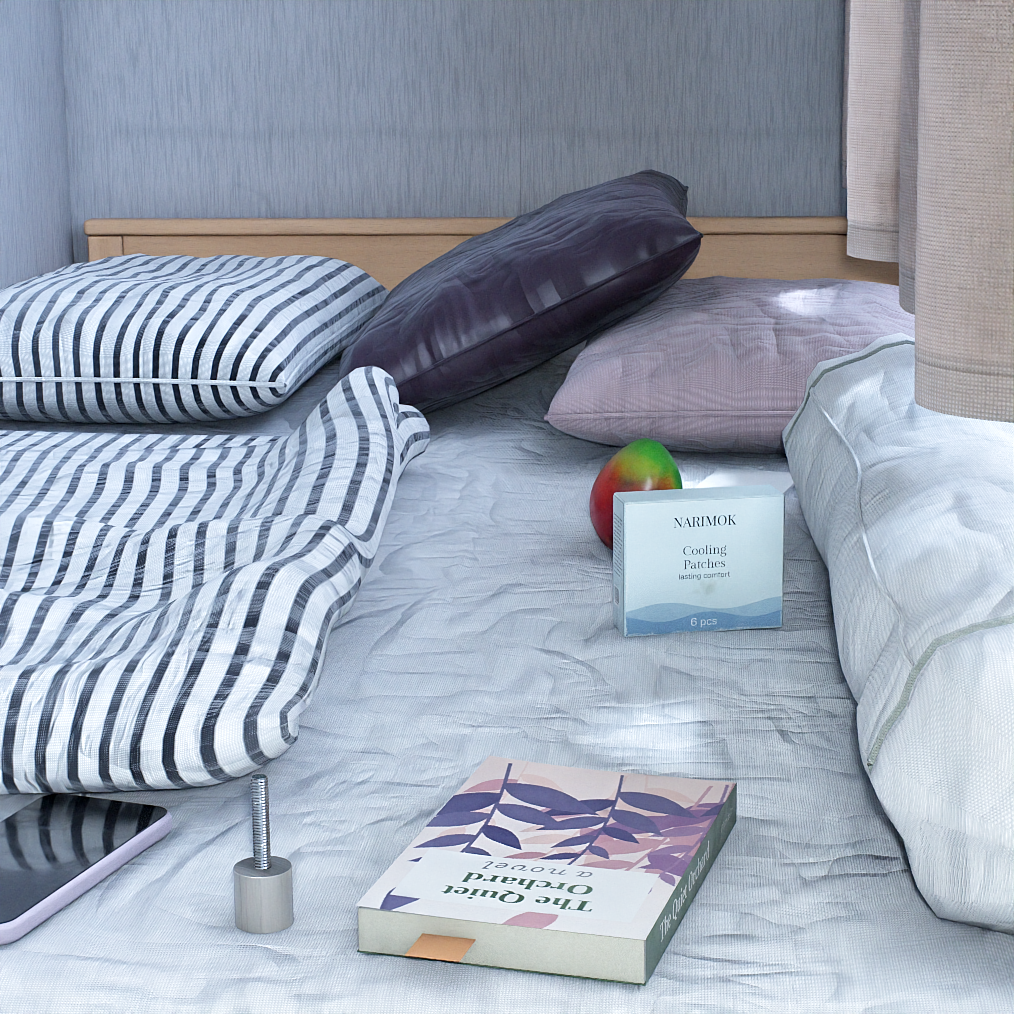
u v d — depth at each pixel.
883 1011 0.930
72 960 0.976
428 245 2.849
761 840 1.109
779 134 2.821
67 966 0.971
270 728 1.124
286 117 2.867
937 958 0.974
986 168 1.079
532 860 1.026
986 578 1.068
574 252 2.069
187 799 1.171
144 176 2.898
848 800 1.162
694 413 1.932
